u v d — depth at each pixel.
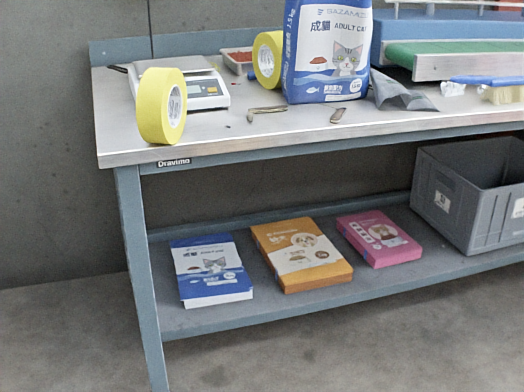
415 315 1.734
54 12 1.481
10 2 1.426
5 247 1.777
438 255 1.745
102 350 1.592
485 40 1.499
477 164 2.045
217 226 1.883
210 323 1.464
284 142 1.053
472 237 1.685
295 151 1.109
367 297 1.601
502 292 1.825
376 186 2.133
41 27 1.489
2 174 1.657
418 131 1.179
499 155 2.063
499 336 1.621
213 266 1.636
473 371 1.492
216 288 1.538
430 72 1.296
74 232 1.833
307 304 1.539
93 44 1.512
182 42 1.590
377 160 2.075
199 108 1.142
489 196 1.621
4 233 1.752
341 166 2.037
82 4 1.495
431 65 1.287
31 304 1.780
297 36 1.096
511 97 1.257
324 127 1.066
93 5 1.507
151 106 0.902
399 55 1.351
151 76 0.917
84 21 1.521
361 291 1.583
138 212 1.062
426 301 1.798
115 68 1.497
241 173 1.923
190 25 1.624
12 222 1.744
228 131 1.047
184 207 1.918
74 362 1.540
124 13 1.546
